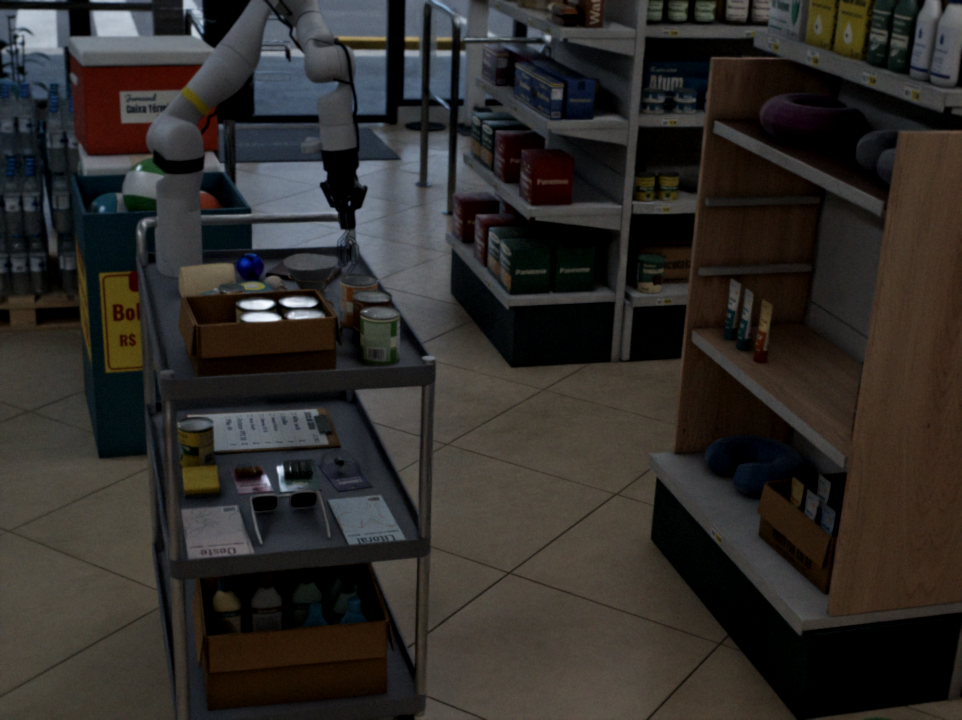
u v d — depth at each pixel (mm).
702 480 3747
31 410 4622
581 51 5385
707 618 3613
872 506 3039
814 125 3254
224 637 2813
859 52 3079
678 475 3769
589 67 5314
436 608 3591
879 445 2983
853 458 2979
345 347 2774
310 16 3026
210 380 2535
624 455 4525
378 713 2905
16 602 3517
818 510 3432
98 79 4534
